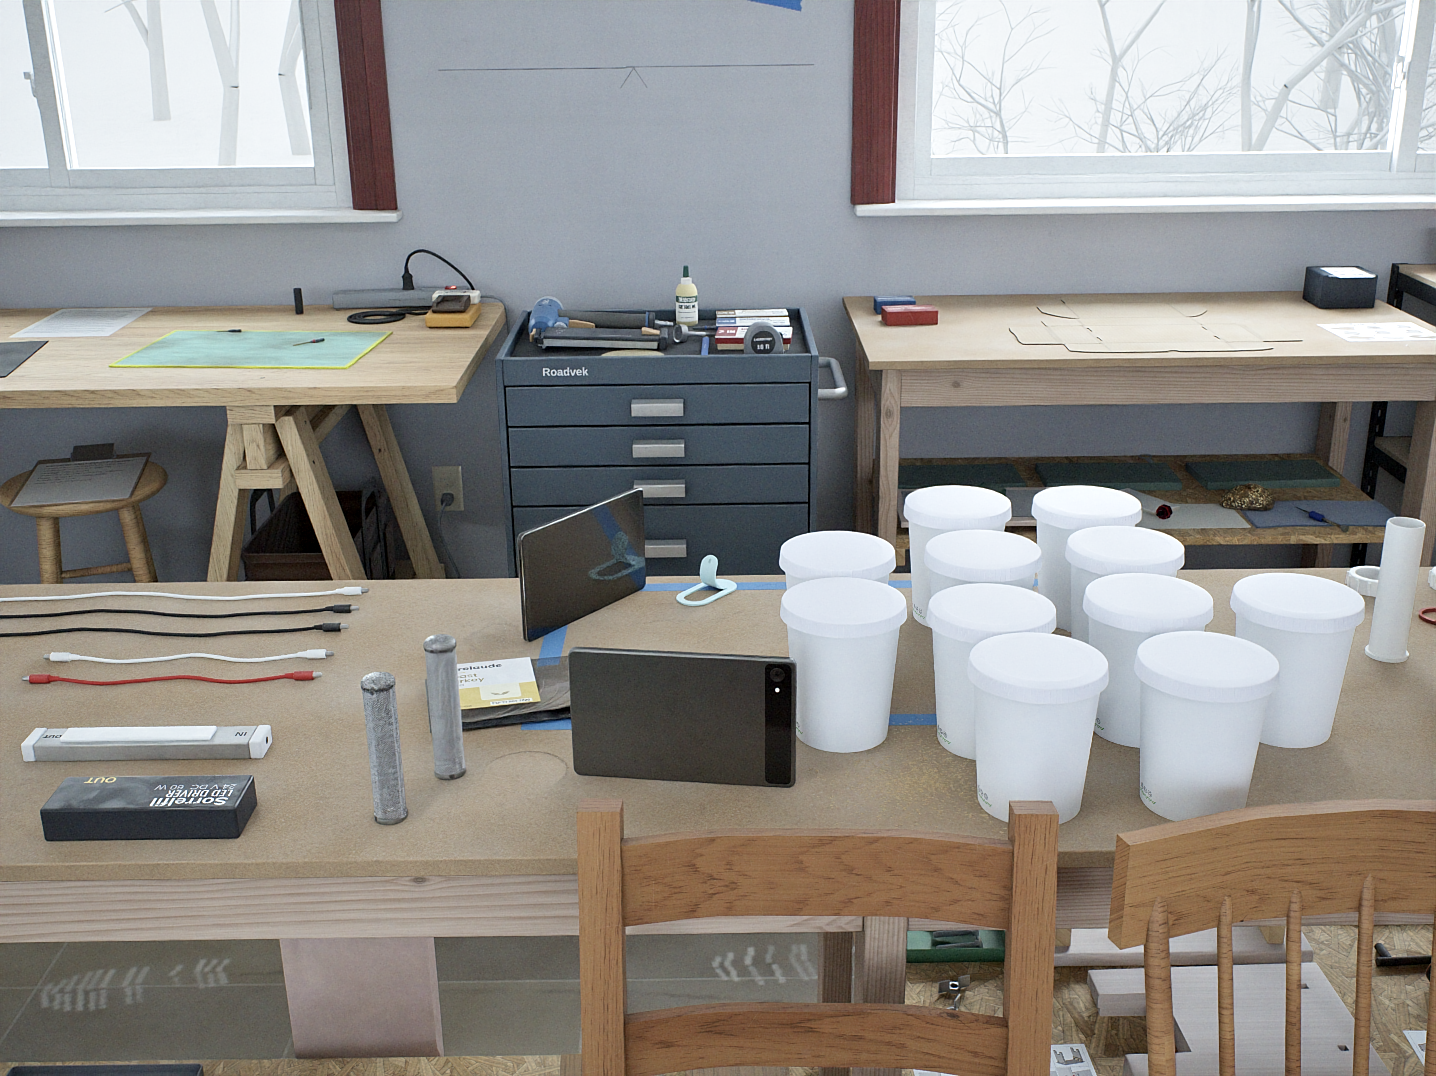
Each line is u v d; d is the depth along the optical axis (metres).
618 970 1.234
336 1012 2.153
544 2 3.350
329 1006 2.148
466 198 3.494
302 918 1.371
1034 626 1.402
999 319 3.309
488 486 3.733
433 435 3.687
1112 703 1.472
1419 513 3.128
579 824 1.213
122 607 1.838
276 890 1.361
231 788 1.358
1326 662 1.436
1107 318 3.293
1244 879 1.232
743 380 2.860
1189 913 1.225
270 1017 2.466
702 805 1.384
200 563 3.797
